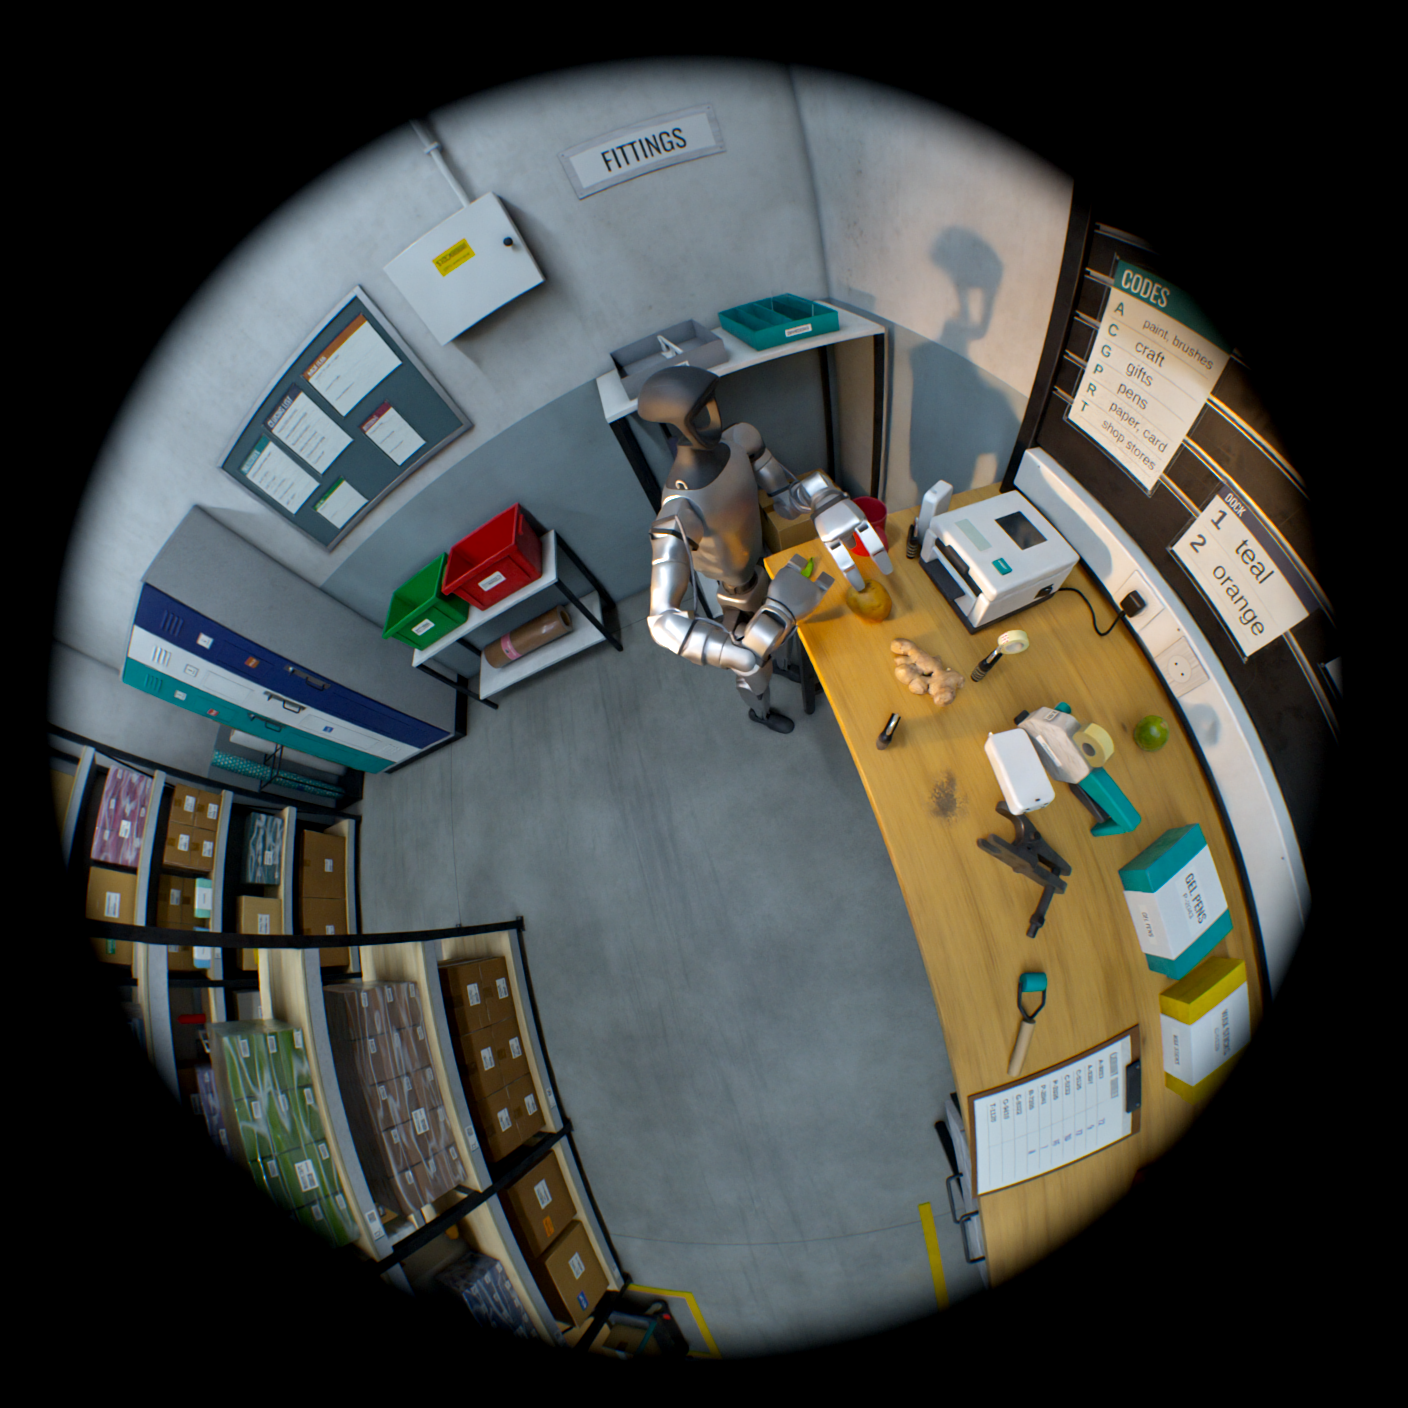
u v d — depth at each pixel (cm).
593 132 35.4
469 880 178.3
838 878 130.6
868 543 56.5
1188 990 23.1
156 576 56.3
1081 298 23.9
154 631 65.1
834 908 127.0
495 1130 88.9
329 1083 51.6
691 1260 74.4
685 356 79.0
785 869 137.8
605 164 44.3
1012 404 54.7
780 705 161.9
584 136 35.9
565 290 75.9
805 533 152.9
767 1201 83.9
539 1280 53.4
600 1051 128.6
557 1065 130.0
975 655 59.1
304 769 225.3
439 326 66.8
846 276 74.9
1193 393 17.2
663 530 62.4
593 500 151.2
